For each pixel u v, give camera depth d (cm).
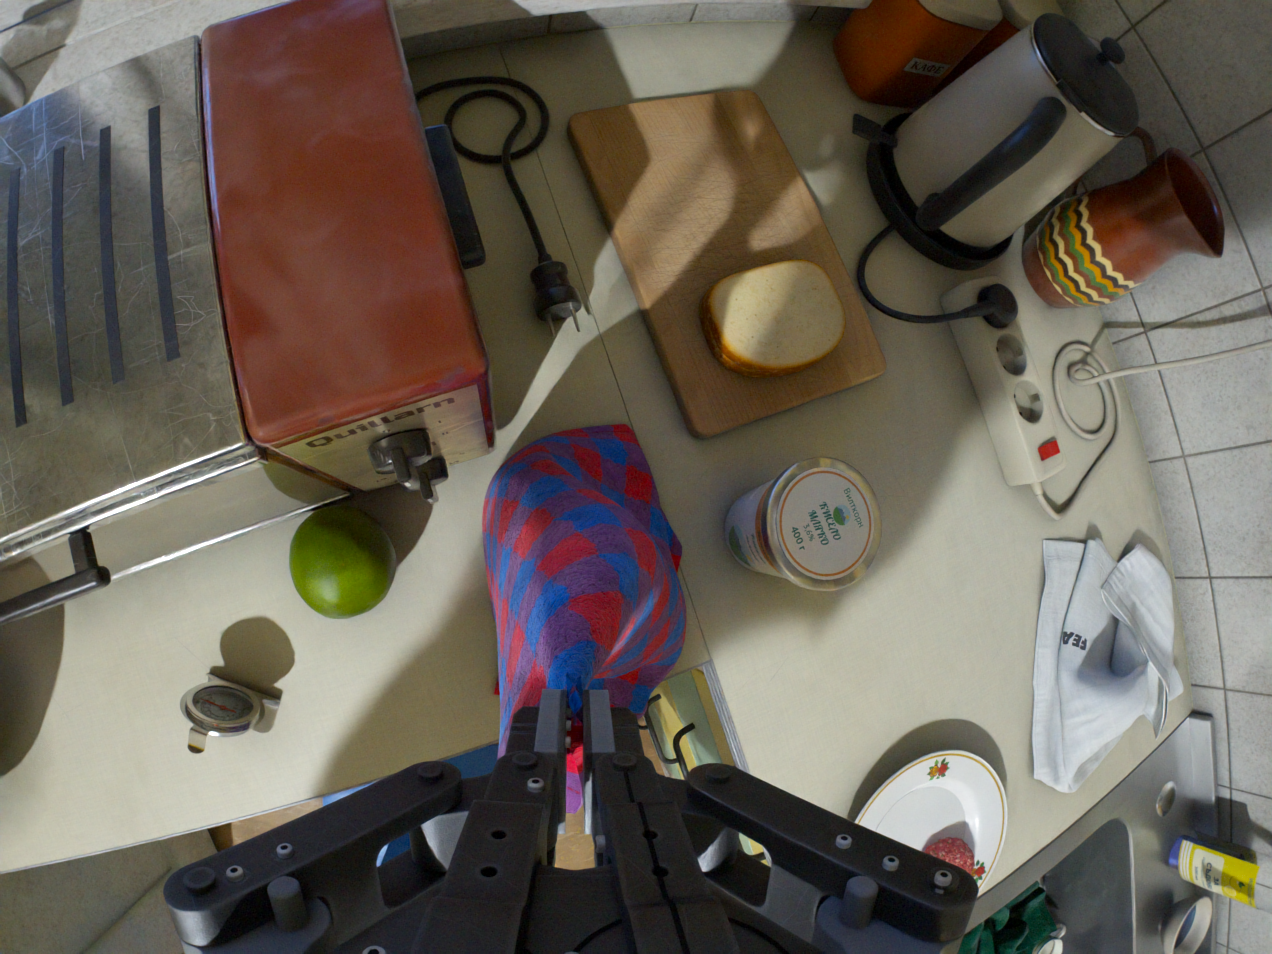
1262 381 42.0
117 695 35.3
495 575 33.1
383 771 39.2
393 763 39.4
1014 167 35.2
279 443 21.5
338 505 40.6
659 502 43.6
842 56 53.3
